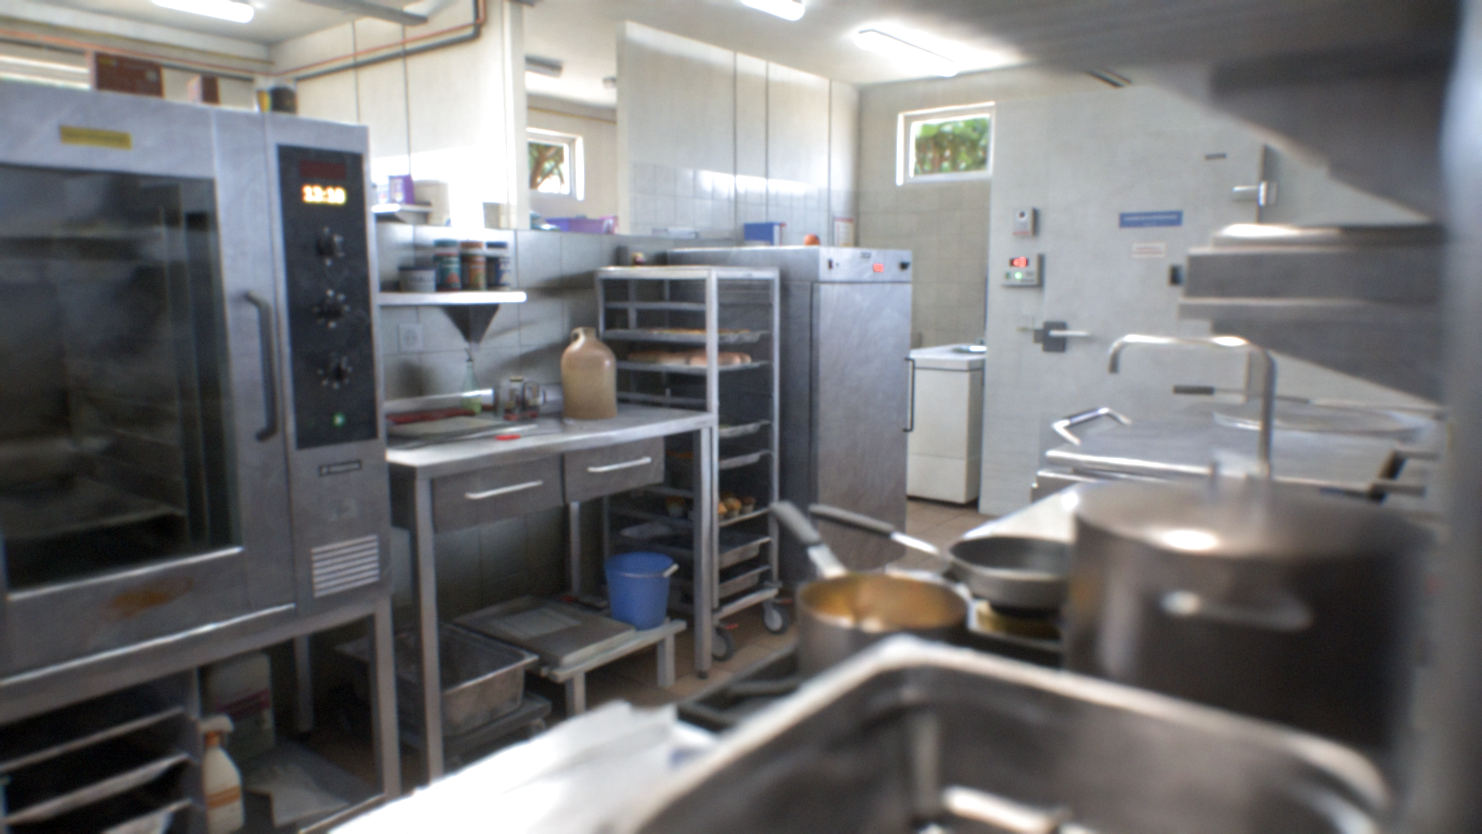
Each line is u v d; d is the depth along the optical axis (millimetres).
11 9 5838
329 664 2966
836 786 644
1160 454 2197
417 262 3086
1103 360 5027
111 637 1779
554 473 2679
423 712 2426
